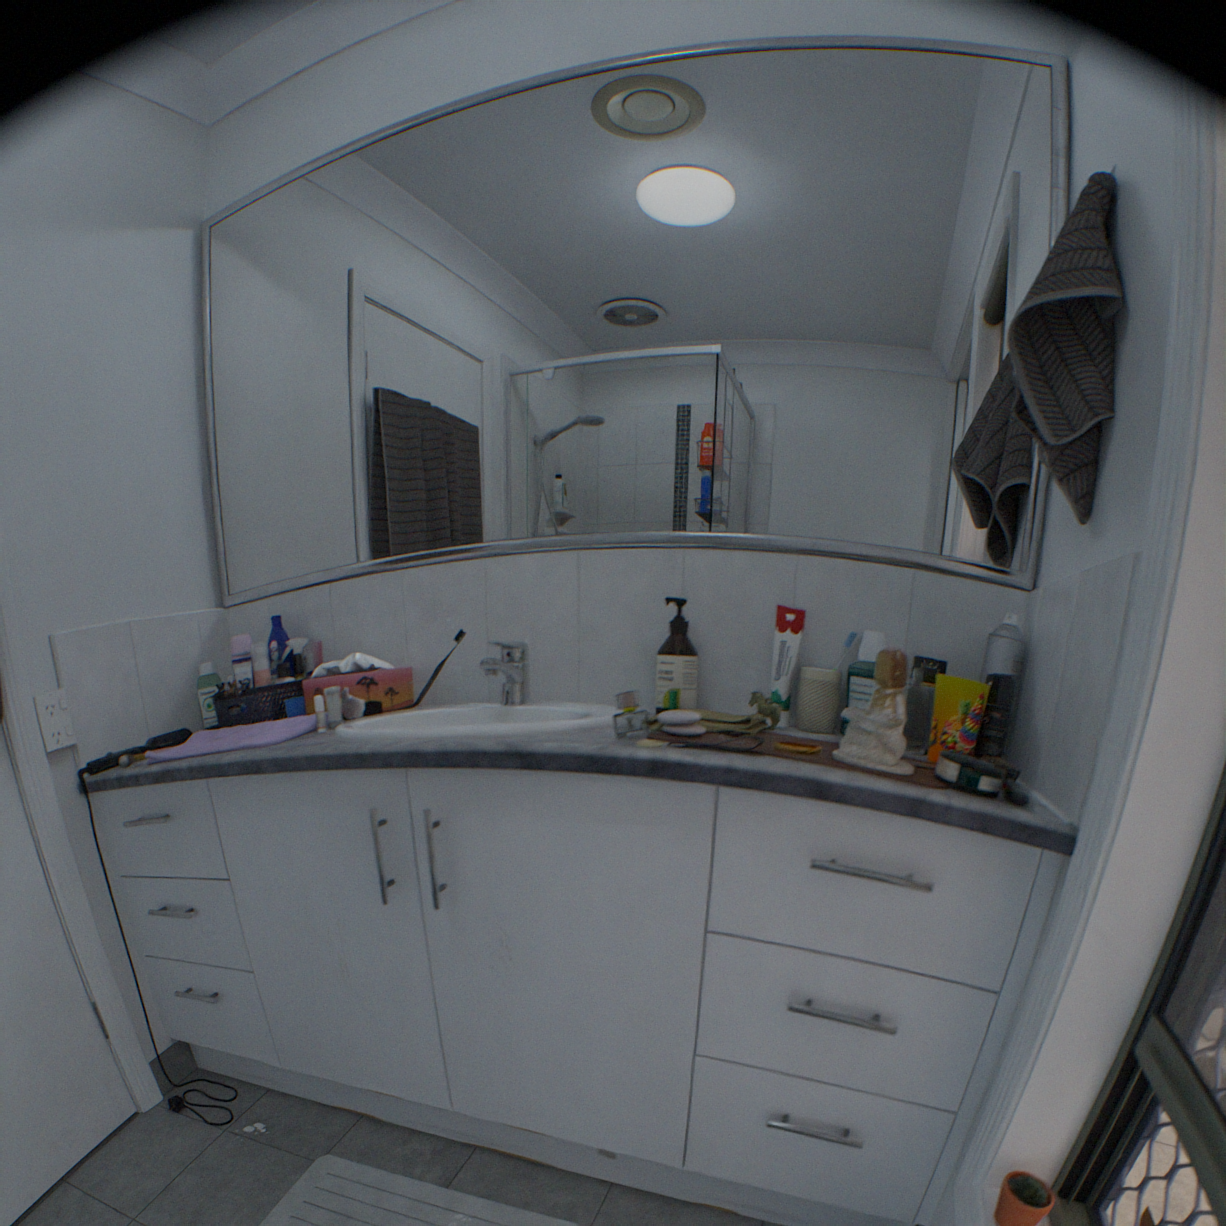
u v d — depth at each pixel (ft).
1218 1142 1.400
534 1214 3.927
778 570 2.984
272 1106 4.707
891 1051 2.877
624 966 3.081
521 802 2.747
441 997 3.550
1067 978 2.019
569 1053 3.492
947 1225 3.030
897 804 2.193
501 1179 4.188
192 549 3.442
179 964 4.154
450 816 2.887
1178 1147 1.863
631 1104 3.559
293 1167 4.204
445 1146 4.415
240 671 3.576
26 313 1.438
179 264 2.000
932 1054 2.813
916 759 2.738
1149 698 1.426
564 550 3.246
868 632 2.931
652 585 3.232
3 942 3.162
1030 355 1.393
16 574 2.356
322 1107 4.710
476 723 3.575
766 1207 3.898
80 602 2.846
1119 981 1.941
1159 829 1.617
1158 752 1.491
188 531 3.337
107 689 3.291
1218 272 0.575
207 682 4.065
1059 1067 2.205
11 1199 3.537
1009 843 2.186
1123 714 1.538
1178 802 1.545
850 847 2.423
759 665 3.347
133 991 4.307
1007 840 2.182
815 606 3.046
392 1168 4.233
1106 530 1.617
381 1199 3.974
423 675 3.944
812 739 2.922
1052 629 2.244
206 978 4.136
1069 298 1.097
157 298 2.055
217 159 1.543
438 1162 4.292
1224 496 0.979
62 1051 3.792
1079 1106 2.259
